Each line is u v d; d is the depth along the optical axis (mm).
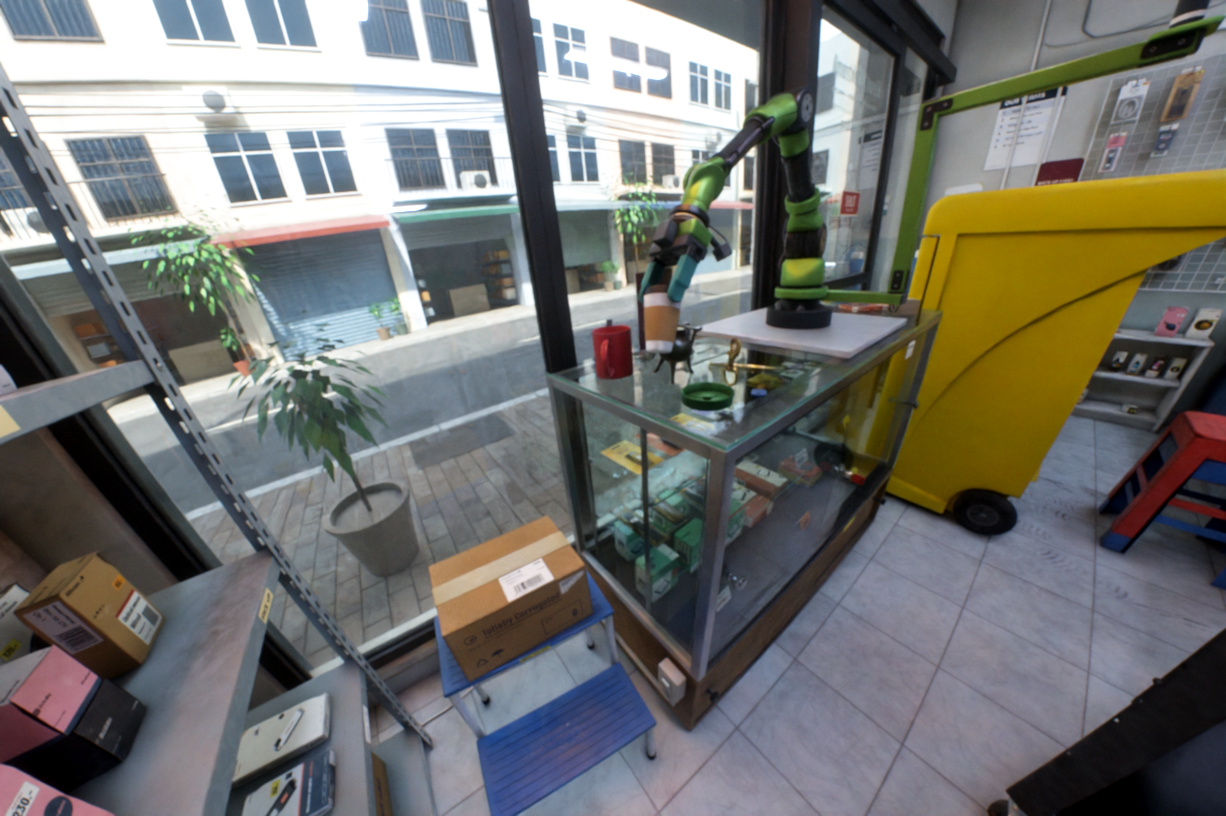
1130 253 749
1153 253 717
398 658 1022
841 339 723
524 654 684
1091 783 421
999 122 1810
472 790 785
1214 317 1323
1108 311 822
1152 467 1060
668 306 540
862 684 873
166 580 617
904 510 1426
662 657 794
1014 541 1174
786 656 985
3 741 205
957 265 1071
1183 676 332
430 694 1017
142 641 367
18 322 437
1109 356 1735
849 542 1239
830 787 695
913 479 1420
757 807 690
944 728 743
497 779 647
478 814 740
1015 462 1102
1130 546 1046
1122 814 451
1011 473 1120
